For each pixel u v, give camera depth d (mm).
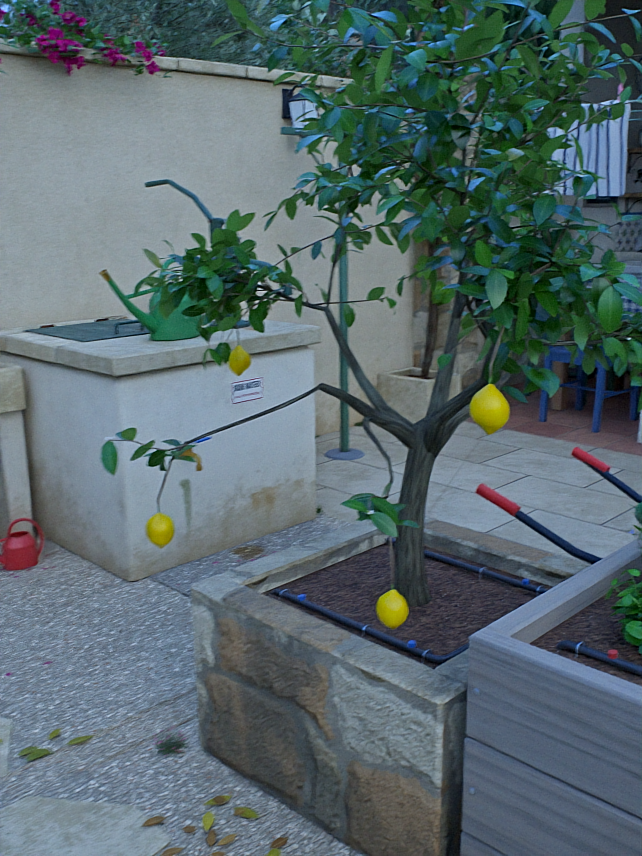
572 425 5378
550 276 1432
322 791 1874
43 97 3691
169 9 6451
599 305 1318
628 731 1316
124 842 1865
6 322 3744
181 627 2858
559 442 5001
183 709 2386
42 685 2507
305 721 1871
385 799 1734
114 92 3921
